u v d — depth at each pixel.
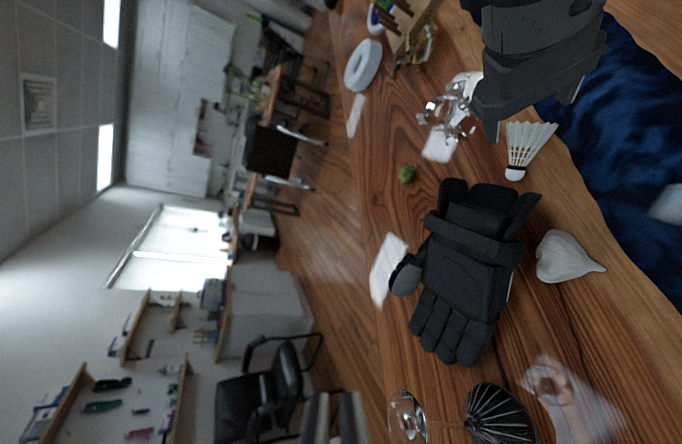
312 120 3.890
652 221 0.278
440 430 0.454
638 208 0.289
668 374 0.253
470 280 0.379
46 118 2.891
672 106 0.279
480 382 0.391
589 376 0.301
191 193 5.879
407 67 0.631
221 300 2.563
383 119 0.785
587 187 0.331
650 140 0.289
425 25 0.633
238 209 4.823
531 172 0.393
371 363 1.769
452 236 0.404
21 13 2.313
